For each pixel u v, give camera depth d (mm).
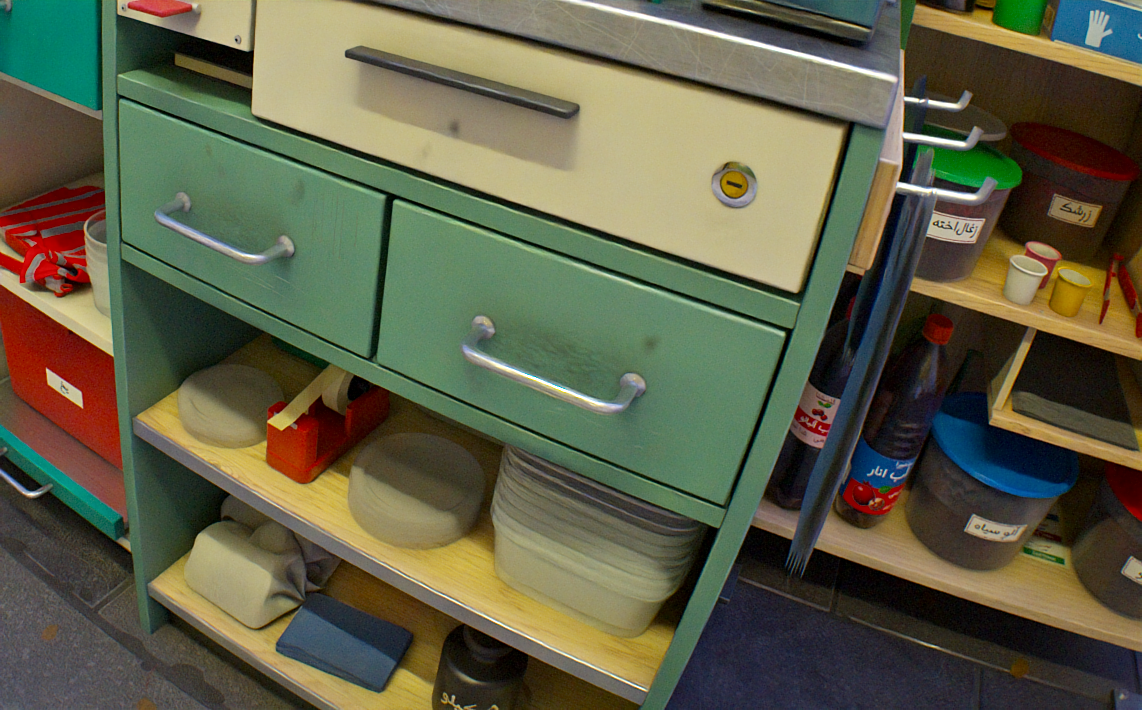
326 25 606
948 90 1179
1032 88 1109
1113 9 749
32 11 805
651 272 522
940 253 892
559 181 540
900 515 1086
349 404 847
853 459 1067
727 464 520
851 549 1027
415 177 599
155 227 756
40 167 1213
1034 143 1011
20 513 1143
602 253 537
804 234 465
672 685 582
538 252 560
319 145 637
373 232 626
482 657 794
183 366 922
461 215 586
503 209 567
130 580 1068
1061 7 782
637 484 562
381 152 607
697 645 1032
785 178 464
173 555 988
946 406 1074
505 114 549
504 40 538
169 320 883
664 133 497
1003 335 972
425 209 601
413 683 864
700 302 512
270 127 659
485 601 688
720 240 493
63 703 866
